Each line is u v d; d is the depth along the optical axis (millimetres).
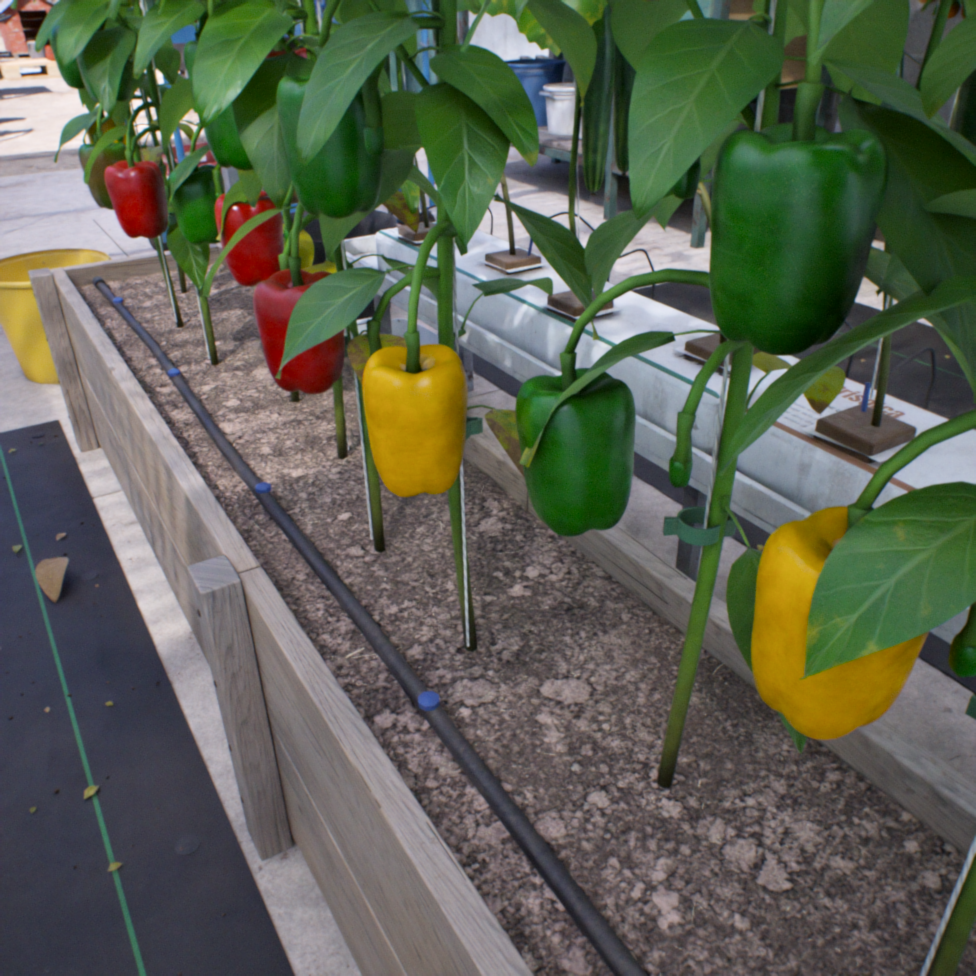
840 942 539
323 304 591
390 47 455
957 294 324
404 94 578
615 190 3418
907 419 1008
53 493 1677
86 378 1651
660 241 3187
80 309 1498
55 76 9115
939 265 343
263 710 879
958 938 457
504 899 567
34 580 1433
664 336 476
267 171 610
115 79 1051
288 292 668
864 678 354
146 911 920
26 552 1504
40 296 1659
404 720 705
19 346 2092
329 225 650
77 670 1244
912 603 318
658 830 611
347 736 645
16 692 1207
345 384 1290
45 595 1398
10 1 11283
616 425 488
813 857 592
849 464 929
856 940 540
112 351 1325
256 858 977
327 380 710
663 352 1197
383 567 892
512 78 492
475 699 722
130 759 1100
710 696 723
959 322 344
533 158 472
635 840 605
